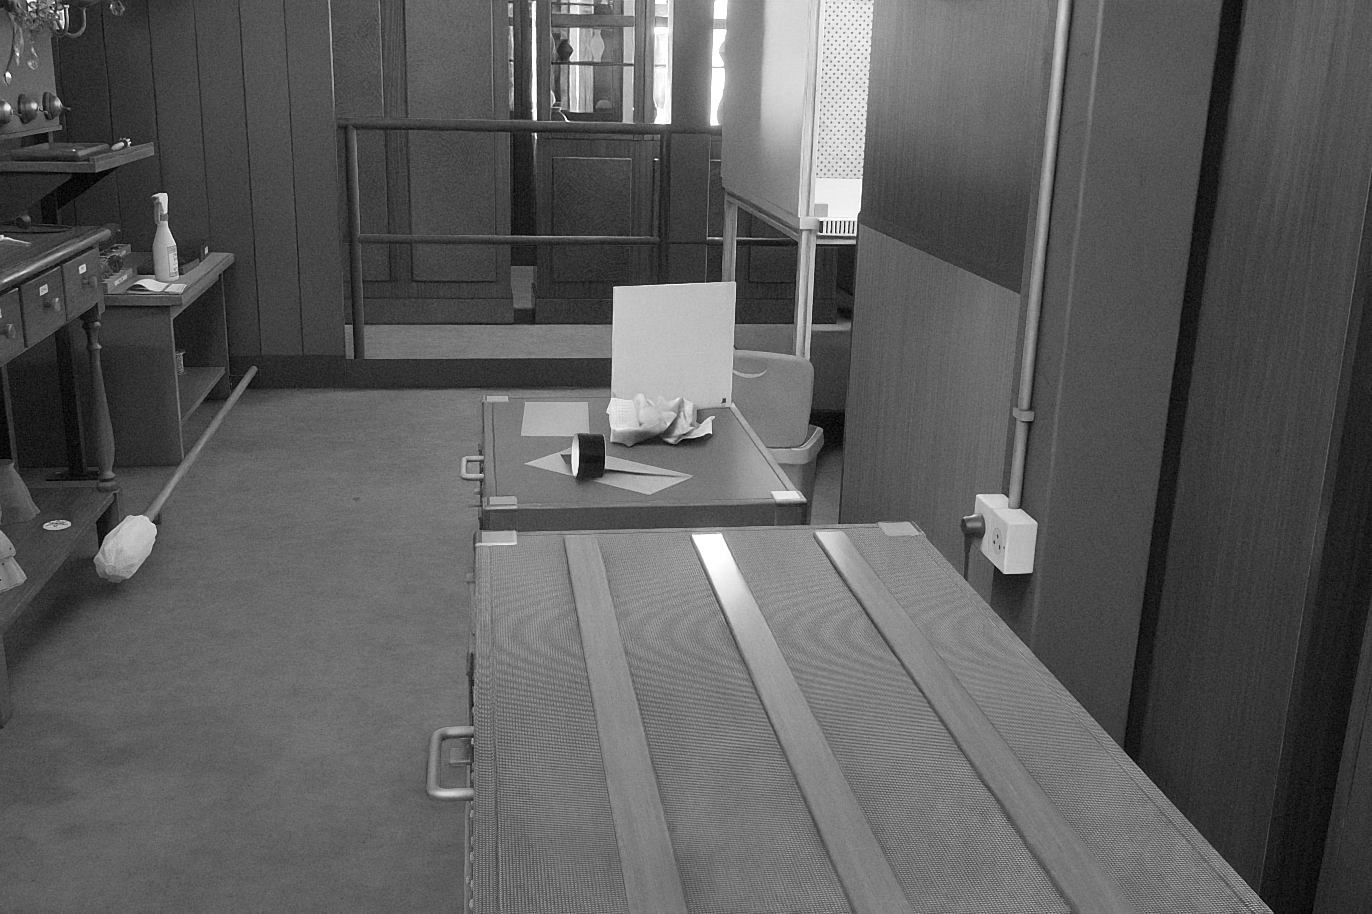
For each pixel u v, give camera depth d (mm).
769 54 4093
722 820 917
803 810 932
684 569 1368
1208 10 1542
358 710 2580
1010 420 1801
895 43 2770
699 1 4843
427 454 4239
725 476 1967
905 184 2719
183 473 3643
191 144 4724
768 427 2947
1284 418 1509
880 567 1388
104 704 2576
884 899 822
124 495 3774
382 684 2688
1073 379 1649
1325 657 1479
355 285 4952
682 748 1012
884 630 1214
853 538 1471
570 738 1022
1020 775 970
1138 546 1728
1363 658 1333
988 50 2265
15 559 2816
